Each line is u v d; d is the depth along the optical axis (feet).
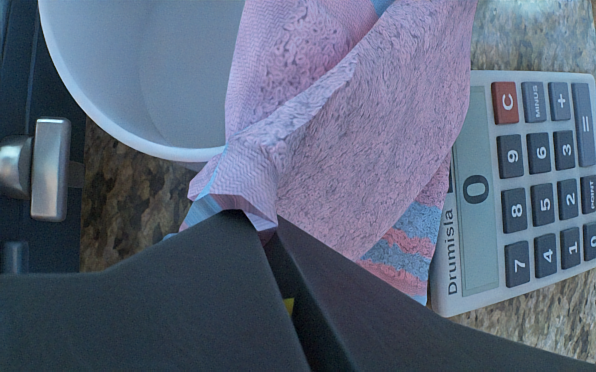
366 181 0.340
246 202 0.171
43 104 0.356
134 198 0.491
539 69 0.647
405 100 0.295
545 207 0.562
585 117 0.592
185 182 0.507
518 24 0.640
